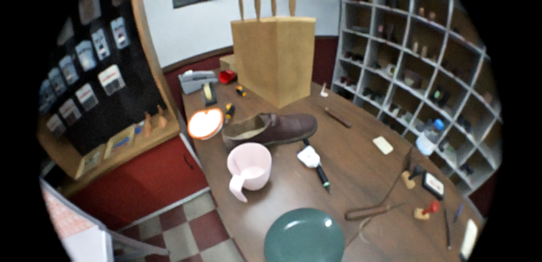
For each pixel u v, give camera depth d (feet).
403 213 0.784
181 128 2.599
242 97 2.067
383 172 1.086
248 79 2.170
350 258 0.658
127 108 2.291
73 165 1.381
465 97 1.512
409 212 0.772
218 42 2.810
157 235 2.985
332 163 1.215
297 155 1.302
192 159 3.068
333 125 1.561
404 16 2.412
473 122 1.700
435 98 2.494
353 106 1.821
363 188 1.012
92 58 1.108
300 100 1.941
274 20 1.130
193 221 3.454
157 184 2.821
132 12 1.313
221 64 2.887
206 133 1.445
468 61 1.280
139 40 1.746
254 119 1.331
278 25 1.146
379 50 4.193
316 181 1.107
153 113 2.769
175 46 2.336
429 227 0.611
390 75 3.834
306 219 0.882
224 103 1.984
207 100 1.944
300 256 0.713
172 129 2.376
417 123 3.700
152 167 2.525
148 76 2.273
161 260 2.463
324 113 1.721
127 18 1.320
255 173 1.166
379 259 0.597
